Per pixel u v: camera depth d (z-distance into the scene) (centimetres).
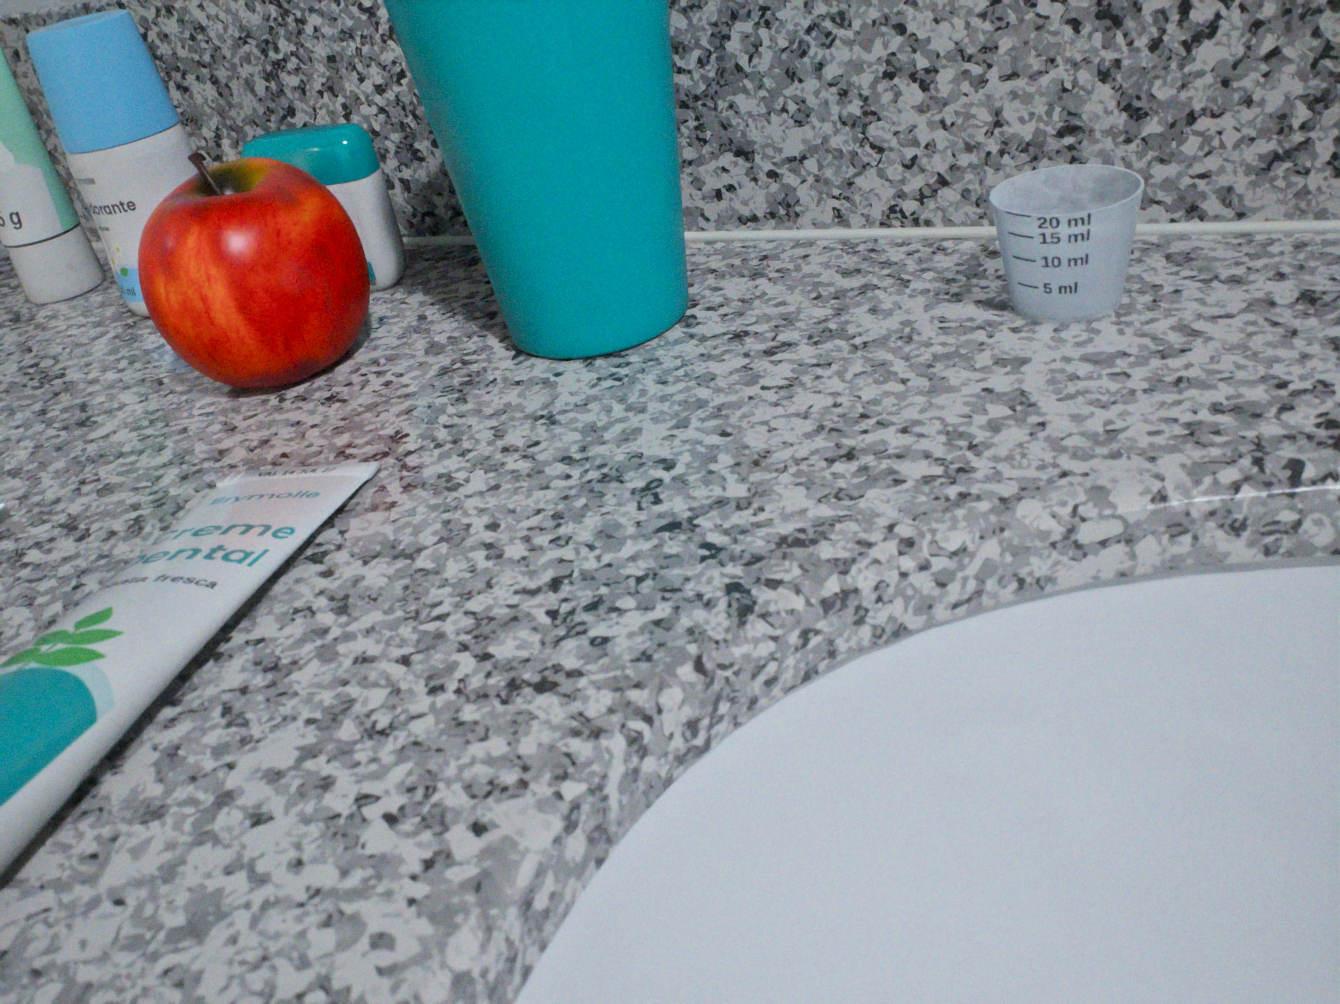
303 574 26.8
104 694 21.5
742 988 24.7
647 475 27.6
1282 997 28.0
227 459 32.7
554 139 29.9
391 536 27.5
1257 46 30.3
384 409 33.5
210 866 19.6
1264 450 23.8
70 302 47.9
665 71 31.1
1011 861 27.6
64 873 20.1
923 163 35.6
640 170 31.2
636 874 22.0
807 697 24.3
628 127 30.4
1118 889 28.1
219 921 18.5
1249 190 32.1
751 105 37.0
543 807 19.4
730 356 32.1
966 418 27.1
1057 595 25.1
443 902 18.0
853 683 24.7
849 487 25.6
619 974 21.8
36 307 48.2
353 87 43.3
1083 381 27.5
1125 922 28.3
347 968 17.3
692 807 23.0
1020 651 25.6
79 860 20.3
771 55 35.9
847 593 23.2
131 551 29.2
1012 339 29.9
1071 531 23.8
